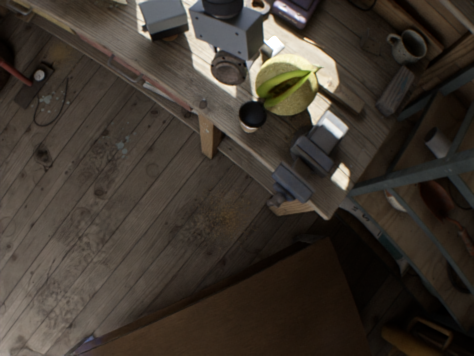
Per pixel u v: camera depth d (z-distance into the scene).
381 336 1.567
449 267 1.066
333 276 1.246
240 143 0.936
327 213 0.866
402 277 1.428
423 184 0.811
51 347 2.058
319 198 0.870
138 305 1.912
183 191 1.816
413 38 0.699
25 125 2.022
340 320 1.245
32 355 2.093
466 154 0.476
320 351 1.272
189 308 1.406
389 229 1.152
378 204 1.160
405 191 0.843
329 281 1.252
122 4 0.974
